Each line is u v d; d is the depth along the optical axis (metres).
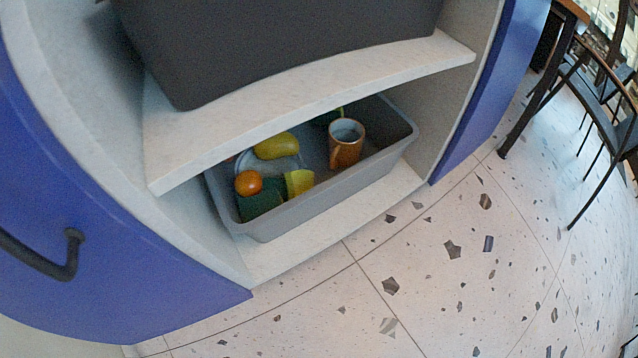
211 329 0.505
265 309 0.544
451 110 0.406
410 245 0.623
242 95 0.214
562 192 0.667
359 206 0.562
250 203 0.497
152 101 0.225
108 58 0.136
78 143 0.088
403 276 0.578
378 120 0.585
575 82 0.443
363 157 0.629
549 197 0.662
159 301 0.254
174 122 0.201
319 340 0.499
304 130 0.683
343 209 0.560
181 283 0.248
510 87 0.434
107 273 0.152
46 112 0.059
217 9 0.136
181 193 0.276
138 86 0.228
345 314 0.534
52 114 0.063
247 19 0.158
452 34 0.306
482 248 0.595
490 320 0.467
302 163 0.599
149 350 0.439
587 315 0.312
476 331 0.459
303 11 0.177
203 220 0.330
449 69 0.358
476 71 0.306
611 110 0.919
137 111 0.203
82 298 0.146
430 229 0.644
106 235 0.126
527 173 0.732
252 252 0.509
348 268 0.600
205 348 0.472
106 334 0.246
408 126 0.503
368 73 0.228
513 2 0.172
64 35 0.056
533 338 0.382
